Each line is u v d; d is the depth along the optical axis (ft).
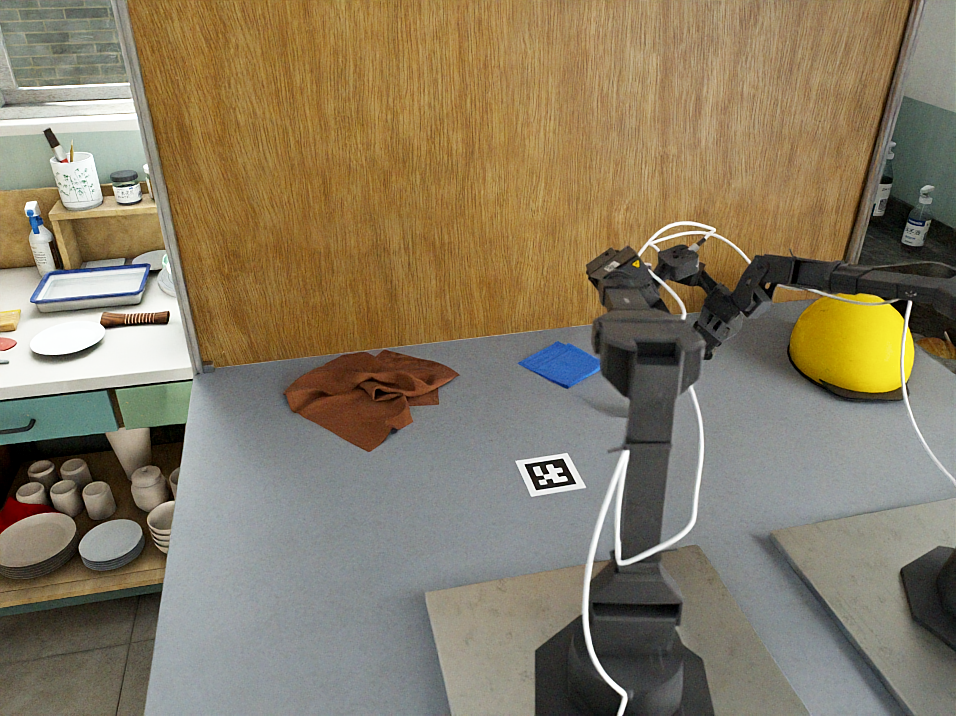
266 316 5.070
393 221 4.943
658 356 2.493
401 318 5.303
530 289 5.420
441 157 4.806
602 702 2.787
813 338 4.969
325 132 4.572
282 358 5.249
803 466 4.283
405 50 4.445
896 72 5.204
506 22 4.495
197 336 5.026
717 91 5.002
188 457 4.354
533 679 3.073
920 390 4.932
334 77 4.431
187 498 4.060
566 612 3.357
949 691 3.026
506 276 5.326
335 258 4.978
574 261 5.388
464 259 5.189
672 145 5.119
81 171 6.462
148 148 4.343
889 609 3.371
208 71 4.267
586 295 5.550
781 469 4.261
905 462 4.312
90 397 5.553
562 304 5.542
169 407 5.728
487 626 3.294
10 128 6.560
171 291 5.685
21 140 6.624
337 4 4.247
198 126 4.396
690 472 4.239
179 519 3.925
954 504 3.946
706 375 5.085
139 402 5.655
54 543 6.720
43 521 6.930
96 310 6.343
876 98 5.289
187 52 4.197
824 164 5.456
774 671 3.104
